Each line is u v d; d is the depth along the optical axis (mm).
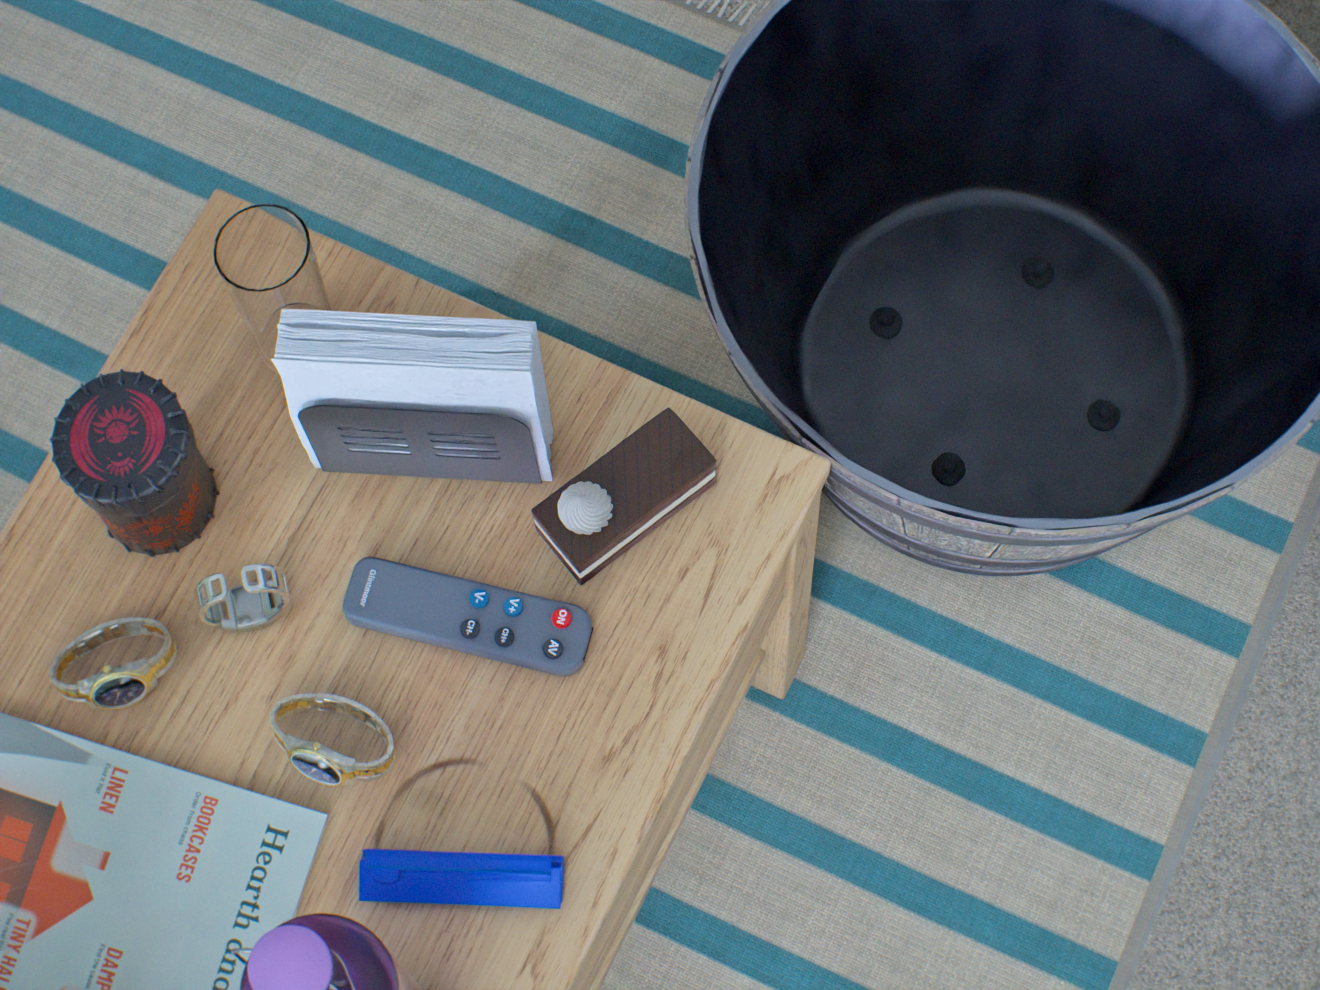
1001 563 1850
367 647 1486
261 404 1558
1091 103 2005
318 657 1482
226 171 2148
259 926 1400
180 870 1415
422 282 1597
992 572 1933
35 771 1441
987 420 2024
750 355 1799
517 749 1458
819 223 2041
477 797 1444
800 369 2039
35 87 2189
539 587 1504
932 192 2110
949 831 1886
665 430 1506
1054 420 2024
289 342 1393
